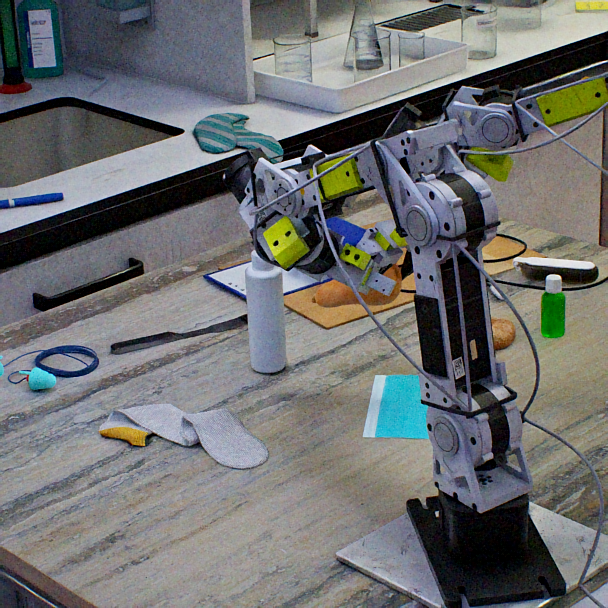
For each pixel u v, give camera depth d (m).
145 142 3.008
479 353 1.712
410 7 3.673
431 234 1.639
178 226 2.744
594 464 1.956
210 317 2.405
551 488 1.909
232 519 1.876
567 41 3.342
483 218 1.645
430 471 1.958
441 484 1.742
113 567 1.794
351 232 2.549
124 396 2.179
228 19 2.992
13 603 2.753
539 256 2.556
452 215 1.624
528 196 3.405
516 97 1.971
